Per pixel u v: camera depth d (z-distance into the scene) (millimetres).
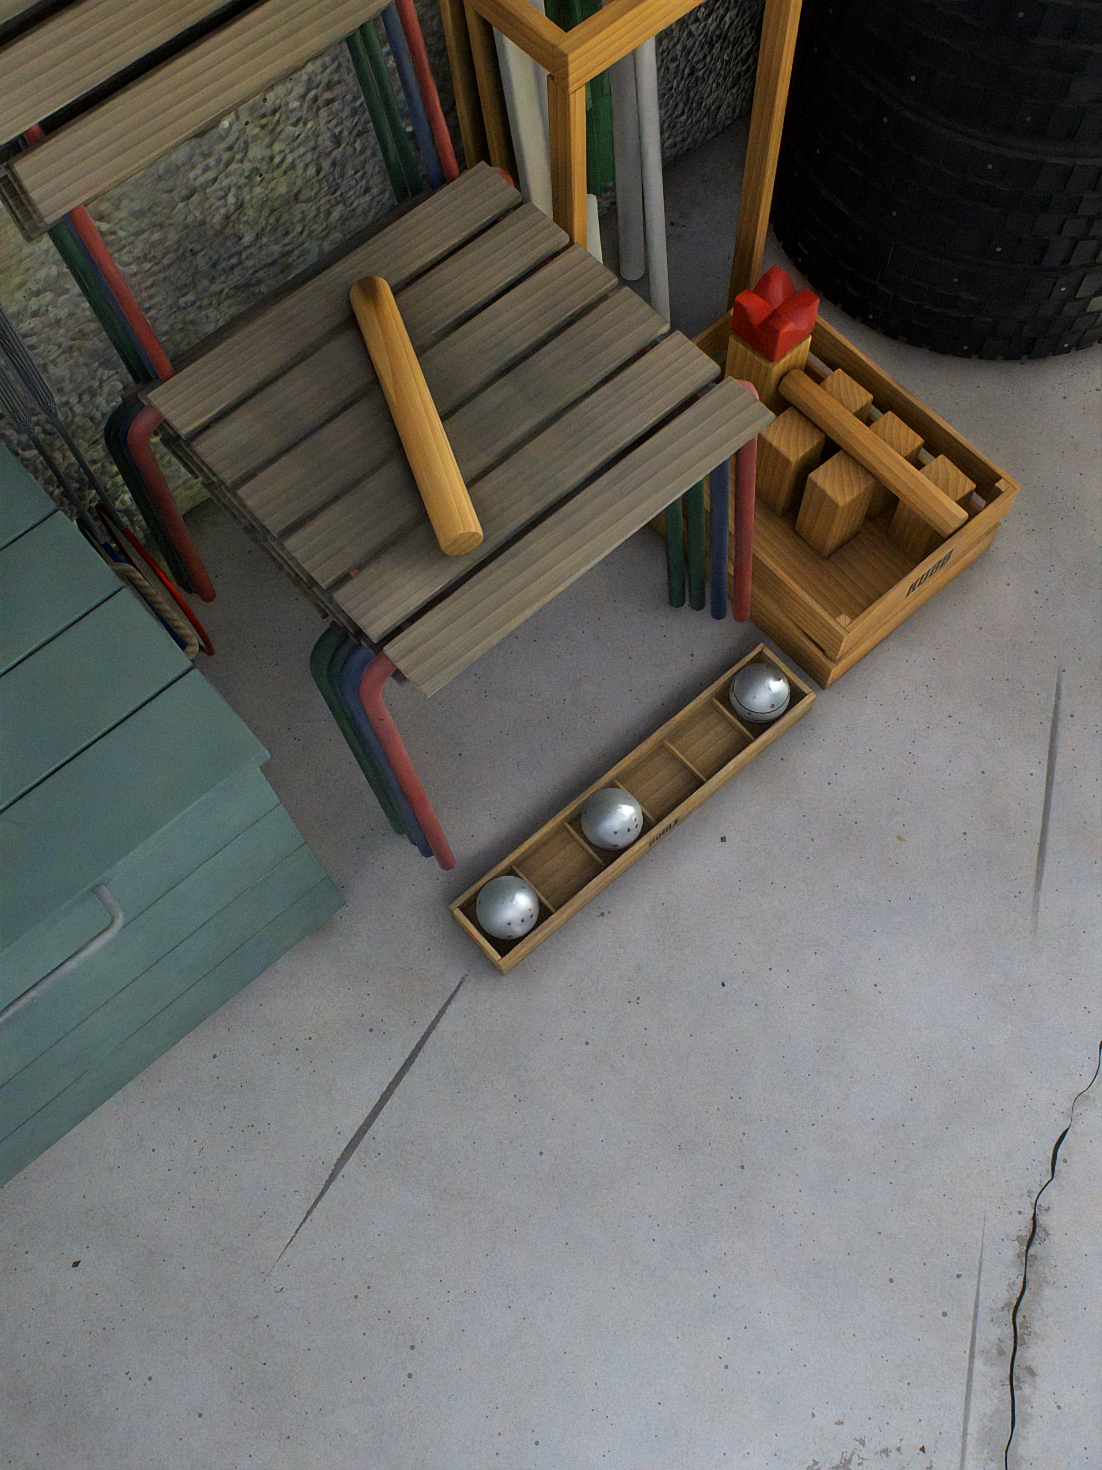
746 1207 1509
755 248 1757
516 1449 1429
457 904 1596
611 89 1694
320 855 1673
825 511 1706
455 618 1161
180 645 1616
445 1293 1487
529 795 1693
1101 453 1845
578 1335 1467
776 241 1992
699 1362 1454
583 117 1325
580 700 1738
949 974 1596
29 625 1188
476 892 1607
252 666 1770
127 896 1192
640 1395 1444
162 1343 1478
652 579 1798
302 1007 1606
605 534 1186
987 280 1748
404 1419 1443
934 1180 1514
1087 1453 1411
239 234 1552
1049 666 1734
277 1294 1492
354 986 1613
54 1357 1476
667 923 1629
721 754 1691
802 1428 1428
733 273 1830
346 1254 1505
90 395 1575
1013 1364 1445
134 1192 1536
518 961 1606
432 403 1209
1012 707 1715
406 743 1724
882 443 1661
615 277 1286
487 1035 1587
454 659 1147
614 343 1259
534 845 1633
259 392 1294
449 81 1609
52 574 1206
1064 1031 1568
